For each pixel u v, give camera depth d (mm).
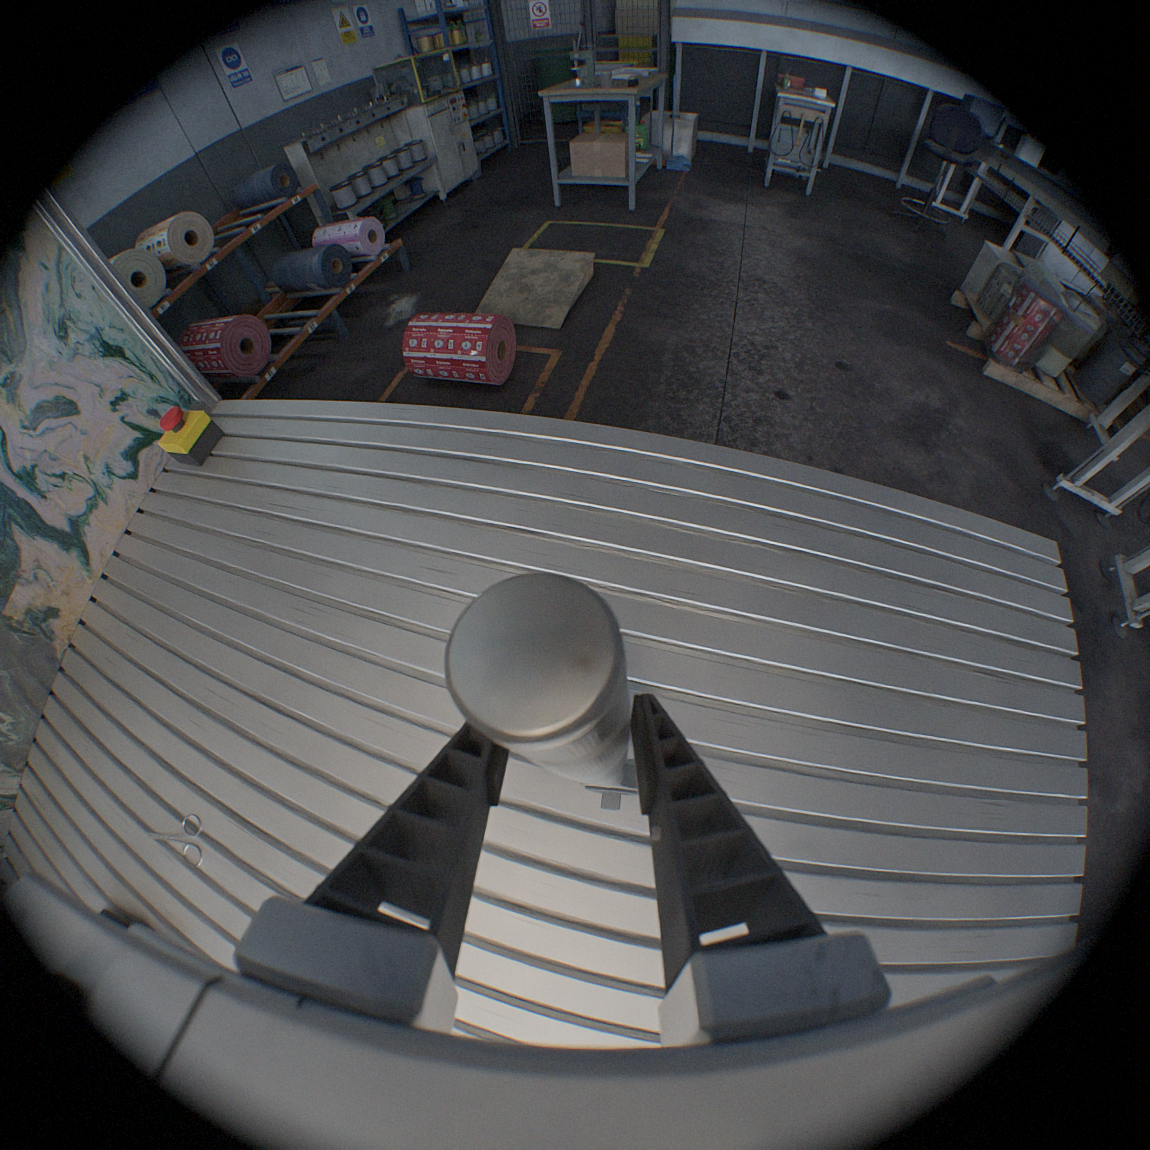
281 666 397
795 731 319
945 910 235
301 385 1999
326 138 1789
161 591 441
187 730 362
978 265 1800
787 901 53
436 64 2608
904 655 343
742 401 1644
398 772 335
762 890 58
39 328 294
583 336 1898
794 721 334
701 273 2102
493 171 3319
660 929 63
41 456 347
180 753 351
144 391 475
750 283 2039
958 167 2549
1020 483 1373
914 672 324
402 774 334
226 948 267
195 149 1421
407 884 59
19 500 329
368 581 414
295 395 1968
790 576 375
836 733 314
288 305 2080
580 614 62
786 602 366
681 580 384
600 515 420
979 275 1803
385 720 355
